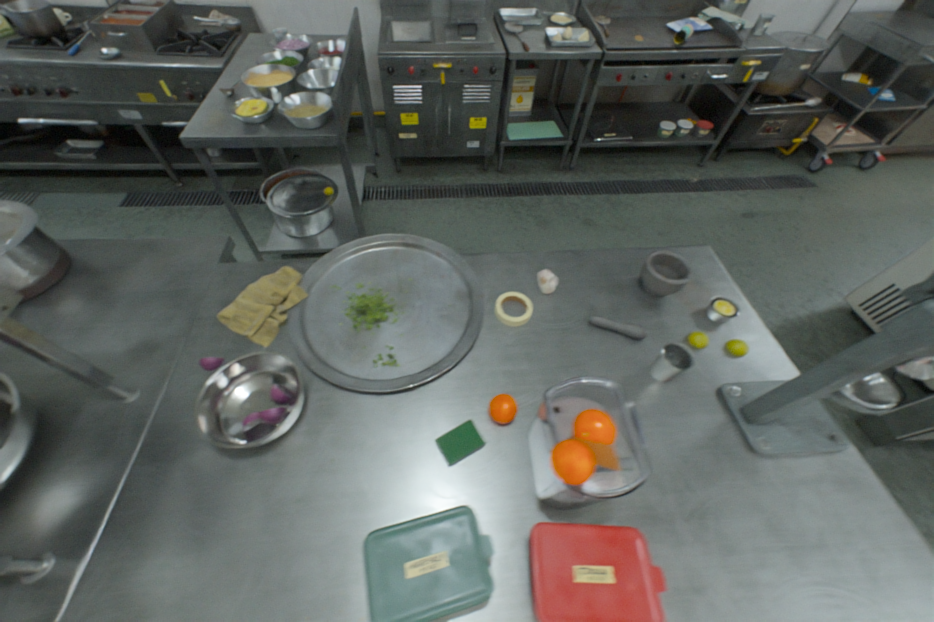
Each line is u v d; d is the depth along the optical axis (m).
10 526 0.752
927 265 1.840
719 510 0.759
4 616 0.673
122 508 0.736
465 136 2.704
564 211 2.722
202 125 1.695
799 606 0.675
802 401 0.740
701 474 0.799
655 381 0.929
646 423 0.863
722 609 0.667
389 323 1.011
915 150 3.236
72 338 1.006
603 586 0.611
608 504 0.759
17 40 2.178
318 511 0.738
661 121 3.109
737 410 0.874
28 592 0.693
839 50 3.048
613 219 2.684
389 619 0.579
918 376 0.644
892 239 2.618
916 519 1.580
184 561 0.687
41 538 0.740
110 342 1.001
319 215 2.262
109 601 0.654
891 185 3.000
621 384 0.922
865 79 2.971
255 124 1.715
